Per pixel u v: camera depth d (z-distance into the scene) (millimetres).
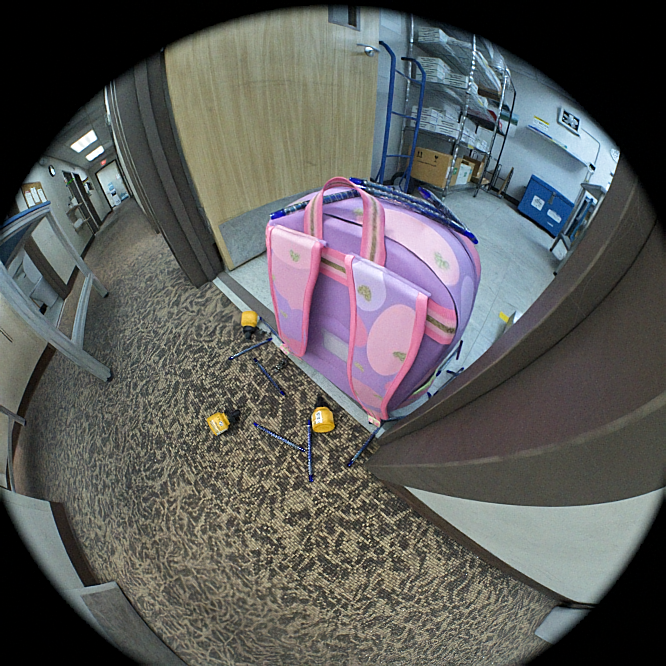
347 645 198
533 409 62
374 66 259
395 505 402
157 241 1055
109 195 4012
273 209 693
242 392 533
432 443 163
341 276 234
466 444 104
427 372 263
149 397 517
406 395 346
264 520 384
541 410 56
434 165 945
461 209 1232
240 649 156
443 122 632
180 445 456
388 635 212
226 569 310
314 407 488
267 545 354
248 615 242
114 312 722
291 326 359
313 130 493
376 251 177
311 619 251
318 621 248
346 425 495
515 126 818
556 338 65
